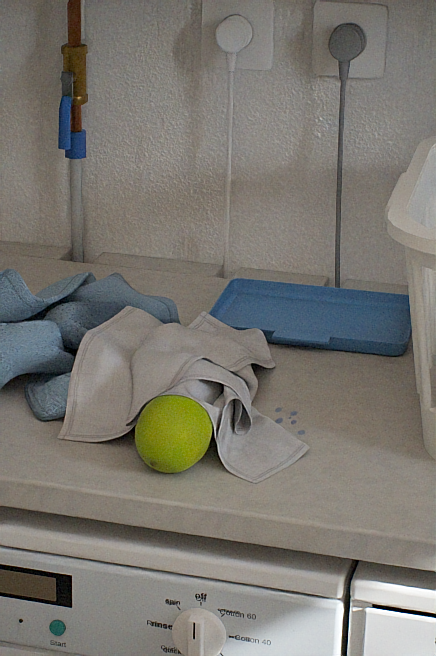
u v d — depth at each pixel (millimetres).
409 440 1502
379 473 1437
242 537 1372
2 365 1531
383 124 1840
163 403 1411
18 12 1908
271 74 1854
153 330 1581
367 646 1387
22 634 1478
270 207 1911
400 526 1347
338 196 1849
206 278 1903
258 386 1611
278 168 1892
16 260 1947
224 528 1373
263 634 1410
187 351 1560
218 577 1405
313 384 1619
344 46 1778
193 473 1429
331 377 1636
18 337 1542
